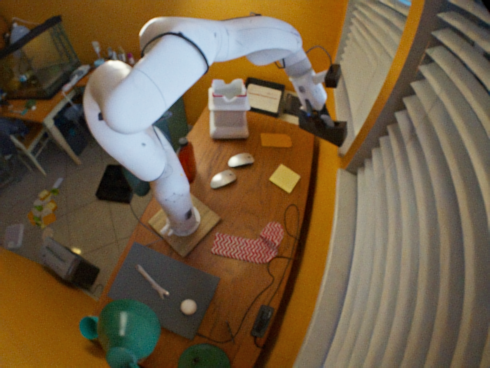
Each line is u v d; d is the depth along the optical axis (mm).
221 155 948
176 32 214
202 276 686
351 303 331
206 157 951
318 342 341
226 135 951
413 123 234
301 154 911
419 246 180
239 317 624
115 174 1853
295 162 892
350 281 363
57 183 1922
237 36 308
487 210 60
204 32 228
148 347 340
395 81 264
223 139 994
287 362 410
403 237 228
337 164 628
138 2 1030
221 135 953
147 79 237
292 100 1143
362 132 446
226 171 882
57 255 1179
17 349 295
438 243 152
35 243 1651
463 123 104
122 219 1688
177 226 733
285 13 819
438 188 163
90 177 1945
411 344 117
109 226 1668
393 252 252
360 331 242
